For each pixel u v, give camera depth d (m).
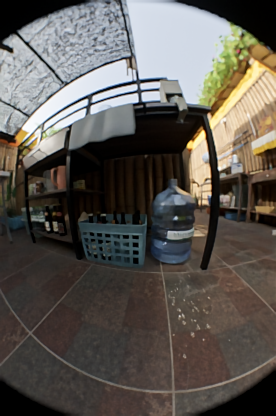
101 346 0.102
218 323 0.111
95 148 0.616
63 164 0.549
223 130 1.256
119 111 0.255
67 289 0.271
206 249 0.344
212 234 0.320
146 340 0.121
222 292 0.203
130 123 0.257
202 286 0.262
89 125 0.280
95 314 0.193
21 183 1.237
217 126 1.392
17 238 0.644
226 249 0.460
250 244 0.418
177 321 0.160
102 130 0.285
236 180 1.257
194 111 0.254
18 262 0.333
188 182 0.724
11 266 0.280
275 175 0.384
